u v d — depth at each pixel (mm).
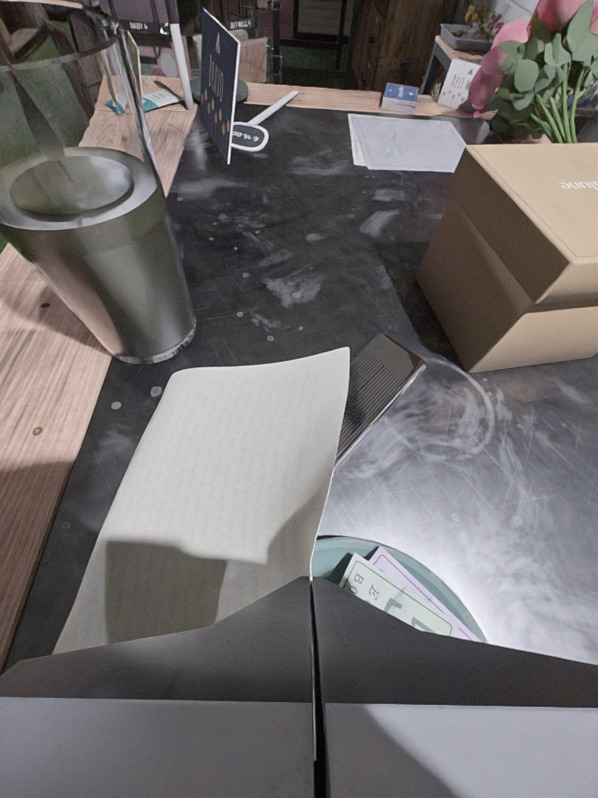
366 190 409
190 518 142
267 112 482
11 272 296
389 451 228
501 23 1468
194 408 192
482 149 226
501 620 180
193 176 401
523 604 184
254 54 631
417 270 333
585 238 176
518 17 1581
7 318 268
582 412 254
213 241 337
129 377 246
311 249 340
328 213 377
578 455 235
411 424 240
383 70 2400
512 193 197
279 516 115
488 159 219
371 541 180
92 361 251
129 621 130
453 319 274
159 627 125
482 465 226
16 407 228
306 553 94
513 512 211
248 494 133
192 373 221
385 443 231
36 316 271
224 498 139
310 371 191
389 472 220
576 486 223
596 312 219
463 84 542
